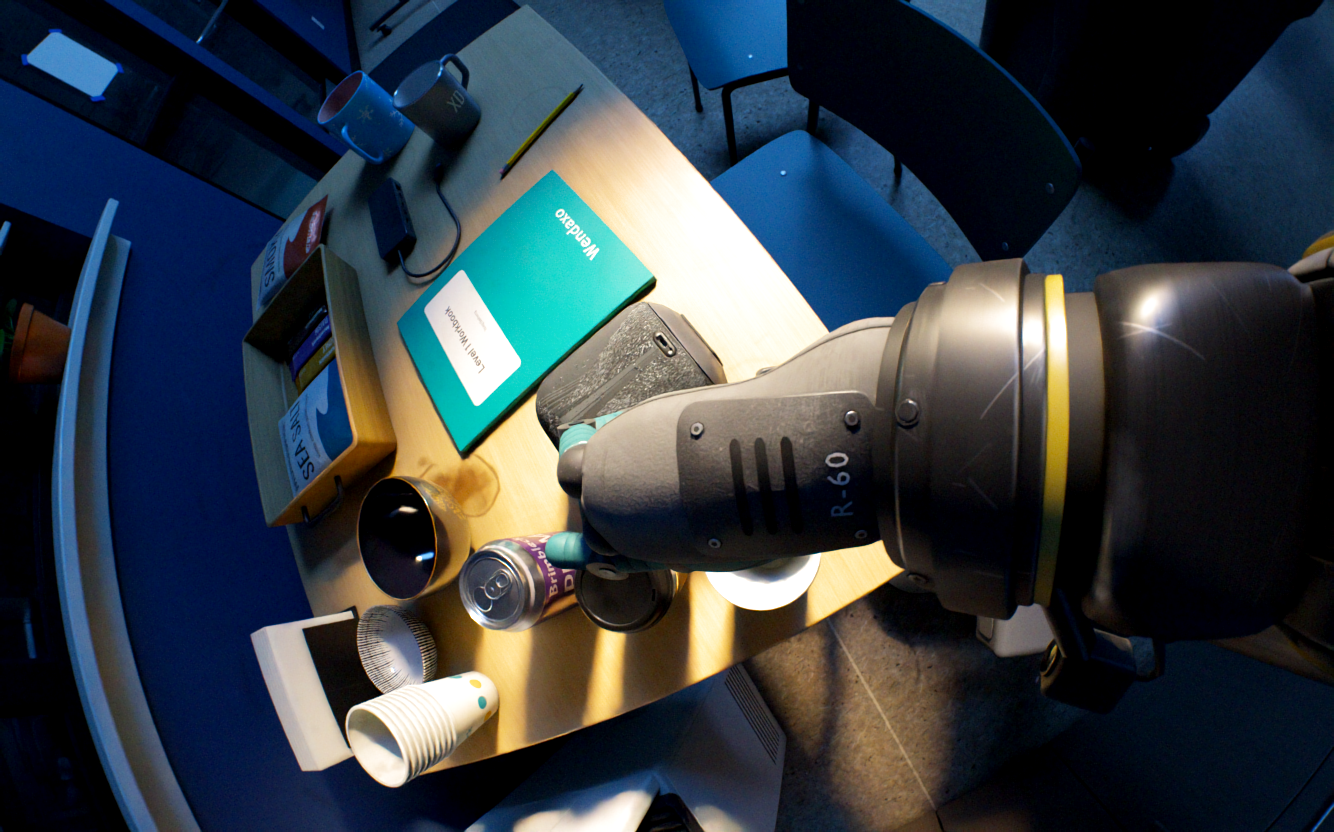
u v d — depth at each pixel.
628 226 0.438
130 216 0.474
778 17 0.757
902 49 0.388
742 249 0.402
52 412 0.310
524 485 0.429
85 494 0.297
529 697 0.400
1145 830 0.304
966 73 0.339
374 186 0.577
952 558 0.059
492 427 0.448
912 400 0.063
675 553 0.108
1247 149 0.674
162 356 0.500
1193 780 0.300
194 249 0.629
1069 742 0.647
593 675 0.386
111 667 0.240
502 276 0.461
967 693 0.873
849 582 0.340
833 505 0.087
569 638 0.397
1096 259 0.901
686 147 1.277
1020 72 0.897
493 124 0.520
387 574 0.392
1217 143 0.735
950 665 0.900
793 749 0.969
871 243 0.649
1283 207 0.613
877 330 0.087
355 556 0.485
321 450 0.465
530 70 0.522
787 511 0.091
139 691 0.259
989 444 0.052
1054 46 0.665
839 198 0.671
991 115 0.348
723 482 0.094
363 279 0.545
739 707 0.843
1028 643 0.353
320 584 0.500
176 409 0.499
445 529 0.361
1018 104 0.305
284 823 0.323
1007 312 0.054
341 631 0.438
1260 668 0.329
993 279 0.059
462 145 0.531
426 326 0.483
